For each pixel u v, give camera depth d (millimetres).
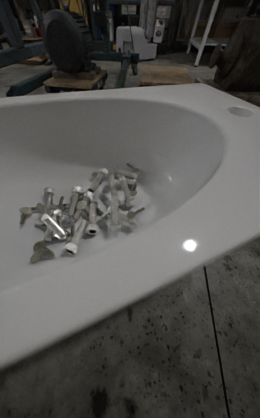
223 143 152
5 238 217
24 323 58
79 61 928
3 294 64
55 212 228
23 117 216
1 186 251
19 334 56
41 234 226
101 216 247
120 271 70
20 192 263
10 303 62
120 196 272
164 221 88
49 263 193
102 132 261
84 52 926
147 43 2245
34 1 1290
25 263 193
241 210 94
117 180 266
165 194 247
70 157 283
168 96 223
